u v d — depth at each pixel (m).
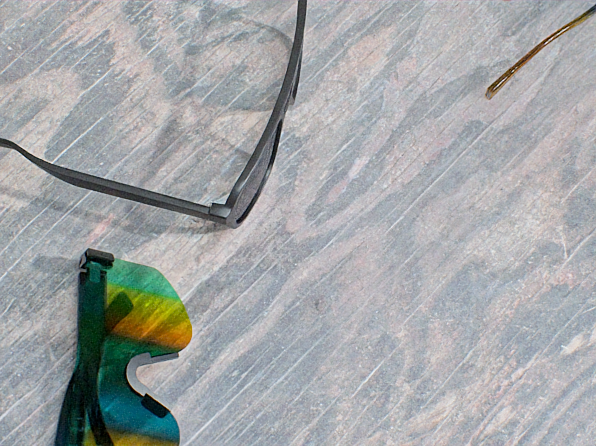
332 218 0.905
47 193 0.899
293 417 0.857
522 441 0.861
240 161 0.915
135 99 0.926
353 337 0.878
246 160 0.916
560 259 0.905
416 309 0.887
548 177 0.925
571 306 0.894
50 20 0.943
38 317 0.870
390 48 0.952
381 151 0.924
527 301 0.893
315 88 0.938
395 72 0.945
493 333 0.884
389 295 0.889
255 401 0.859
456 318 0.886
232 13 0.954
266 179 0.908
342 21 0.957
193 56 0.940
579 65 0.956
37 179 0.902
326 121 0.929
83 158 0.909
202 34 0.947
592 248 0.909
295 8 0.958
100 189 0.870
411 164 0.922
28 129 0.914
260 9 0.956
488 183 0.921
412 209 0.911
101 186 0.867
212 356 0.868
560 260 0.905
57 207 0.896
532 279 0.899
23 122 0.916
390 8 0.963
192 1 0.955
